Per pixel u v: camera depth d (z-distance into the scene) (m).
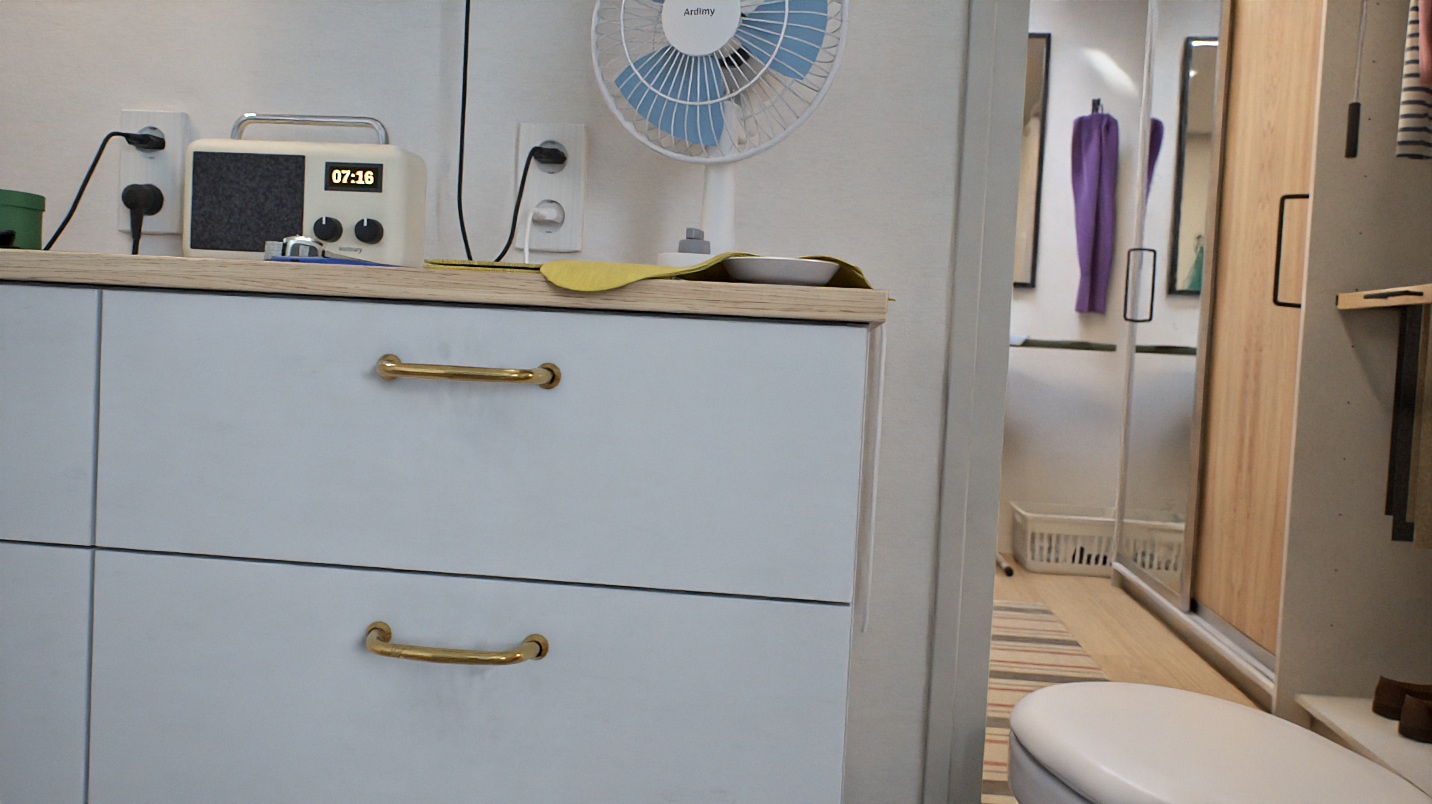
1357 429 2.368
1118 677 2.738
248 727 0.843
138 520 0.846
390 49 1.275
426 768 0.829
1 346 0.852
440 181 1.275
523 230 1.252
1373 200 2.348
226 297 0.832
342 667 0.833
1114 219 4.242
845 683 0.795
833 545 0.792
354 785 0.836
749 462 0.796
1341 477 2.374
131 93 1.309
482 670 0.822
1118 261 4.322
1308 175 2.504
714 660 0.804
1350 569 2.379
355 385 0.825
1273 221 2.697
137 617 0.849
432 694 0.827
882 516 1.237
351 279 0.814
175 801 0.851
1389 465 2.302
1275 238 2.678
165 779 0.851
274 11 1.288
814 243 1.234
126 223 1.301
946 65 1.212
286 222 1.151
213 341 0.835
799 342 0.790
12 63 1.323
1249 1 2.950
